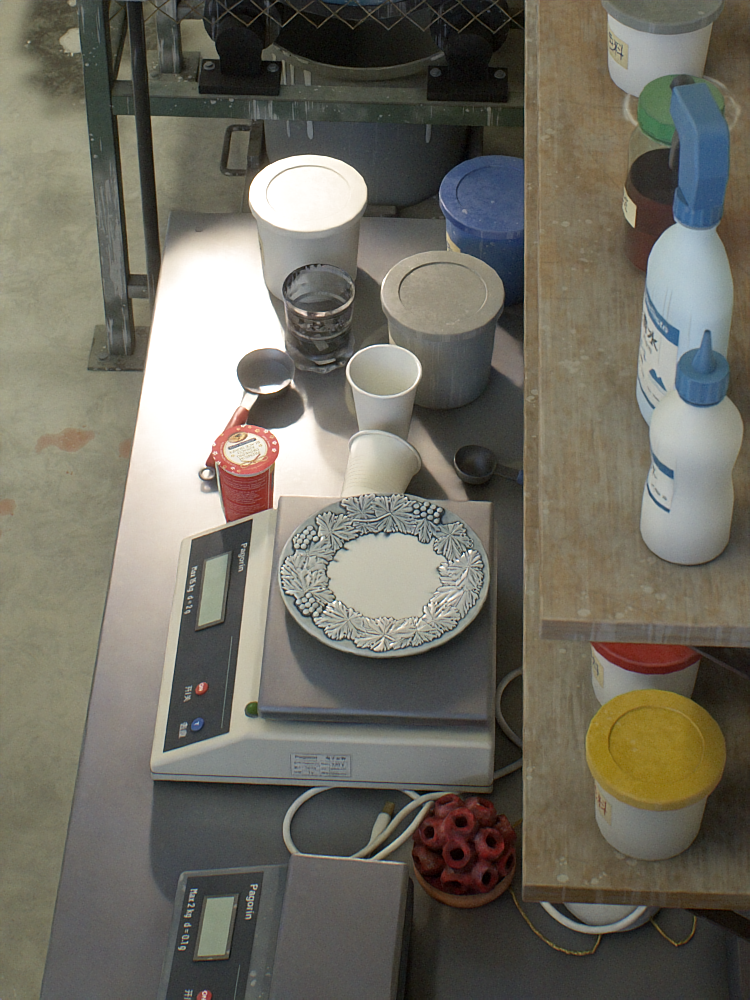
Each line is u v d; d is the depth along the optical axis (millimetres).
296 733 2400
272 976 2202
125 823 2424
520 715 2521
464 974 2299
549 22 2210
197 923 2292
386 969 2202
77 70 4707
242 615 2521
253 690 2438
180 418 2835
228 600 2546
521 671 2550
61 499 3889
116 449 3969
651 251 1785
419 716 2381
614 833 1904
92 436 3991
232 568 2578
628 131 2096
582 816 1939
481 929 2335
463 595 2469
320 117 3788
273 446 2651
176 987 2245
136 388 4072
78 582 3763
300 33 4333
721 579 1727
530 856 1912
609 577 1729
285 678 2412
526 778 1966
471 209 2913
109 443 3979
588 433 1832
